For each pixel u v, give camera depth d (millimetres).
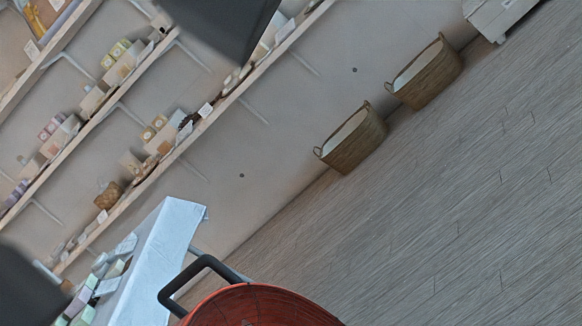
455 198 2736
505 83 3145
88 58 4339
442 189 2884
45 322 74
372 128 3865
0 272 77
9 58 4431
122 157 4417
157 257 2497
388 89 3835
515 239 2207
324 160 3947
